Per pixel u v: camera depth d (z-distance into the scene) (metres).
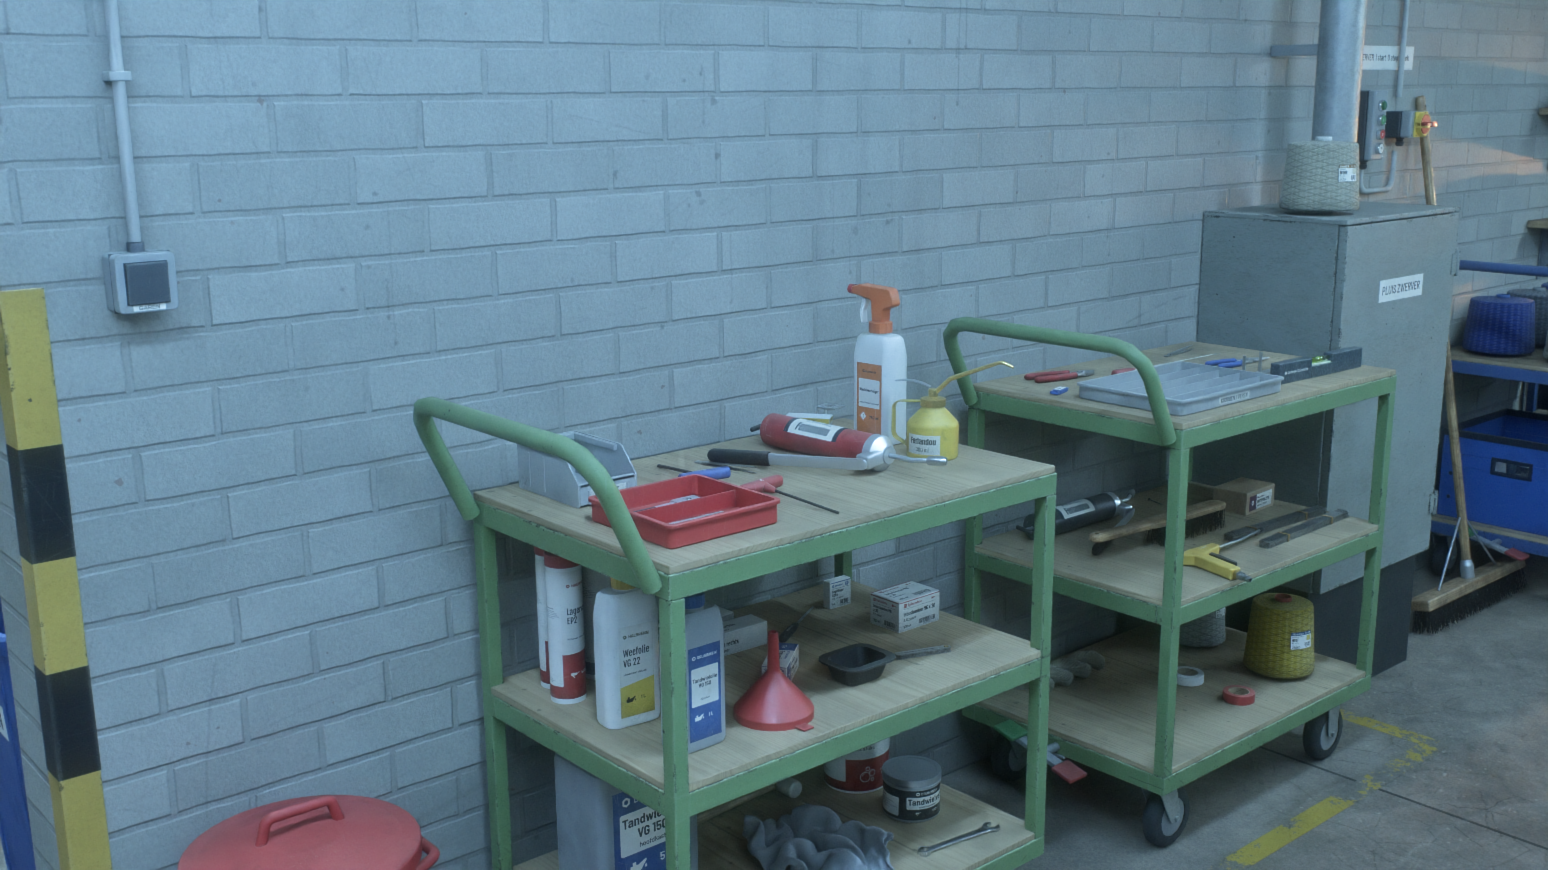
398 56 2.138
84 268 1.907
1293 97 3.676
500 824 2.400
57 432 1.916
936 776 2.588
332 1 2.062
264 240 2.054
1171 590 2.696
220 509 2.075
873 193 2.796
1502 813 3.037
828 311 2.770
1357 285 3.309
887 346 2.528
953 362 2.915
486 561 2.302
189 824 2.121
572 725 2.202
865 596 2.750
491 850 2.426
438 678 2.350
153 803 2.081
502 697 2.322
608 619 2.143
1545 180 4.694
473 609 2.371
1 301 1.848
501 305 2.314
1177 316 3.505
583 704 2.277
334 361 2.150
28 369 1.881
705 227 2.550
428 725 2.352
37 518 1.916
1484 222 4.465
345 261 2.136
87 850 2.029
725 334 2.617
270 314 2.077
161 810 2.090
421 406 2.128
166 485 2.021
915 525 2.222
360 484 2.208
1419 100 4.057
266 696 2.165
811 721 2.209
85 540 1.963
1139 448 3.492
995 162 3.003
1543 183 4.688
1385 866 2.835
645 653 2.183
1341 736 3.400
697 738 2.103
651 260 2.487
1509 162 4.509
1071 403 2.806
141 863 2.084
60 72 1.852
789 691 2.204
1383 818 3.020
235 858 1.970
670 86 2.455
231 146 2.004
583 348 2.427
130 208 1.909
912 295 2.909
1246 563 2.923
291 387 2.114
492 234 2.284
